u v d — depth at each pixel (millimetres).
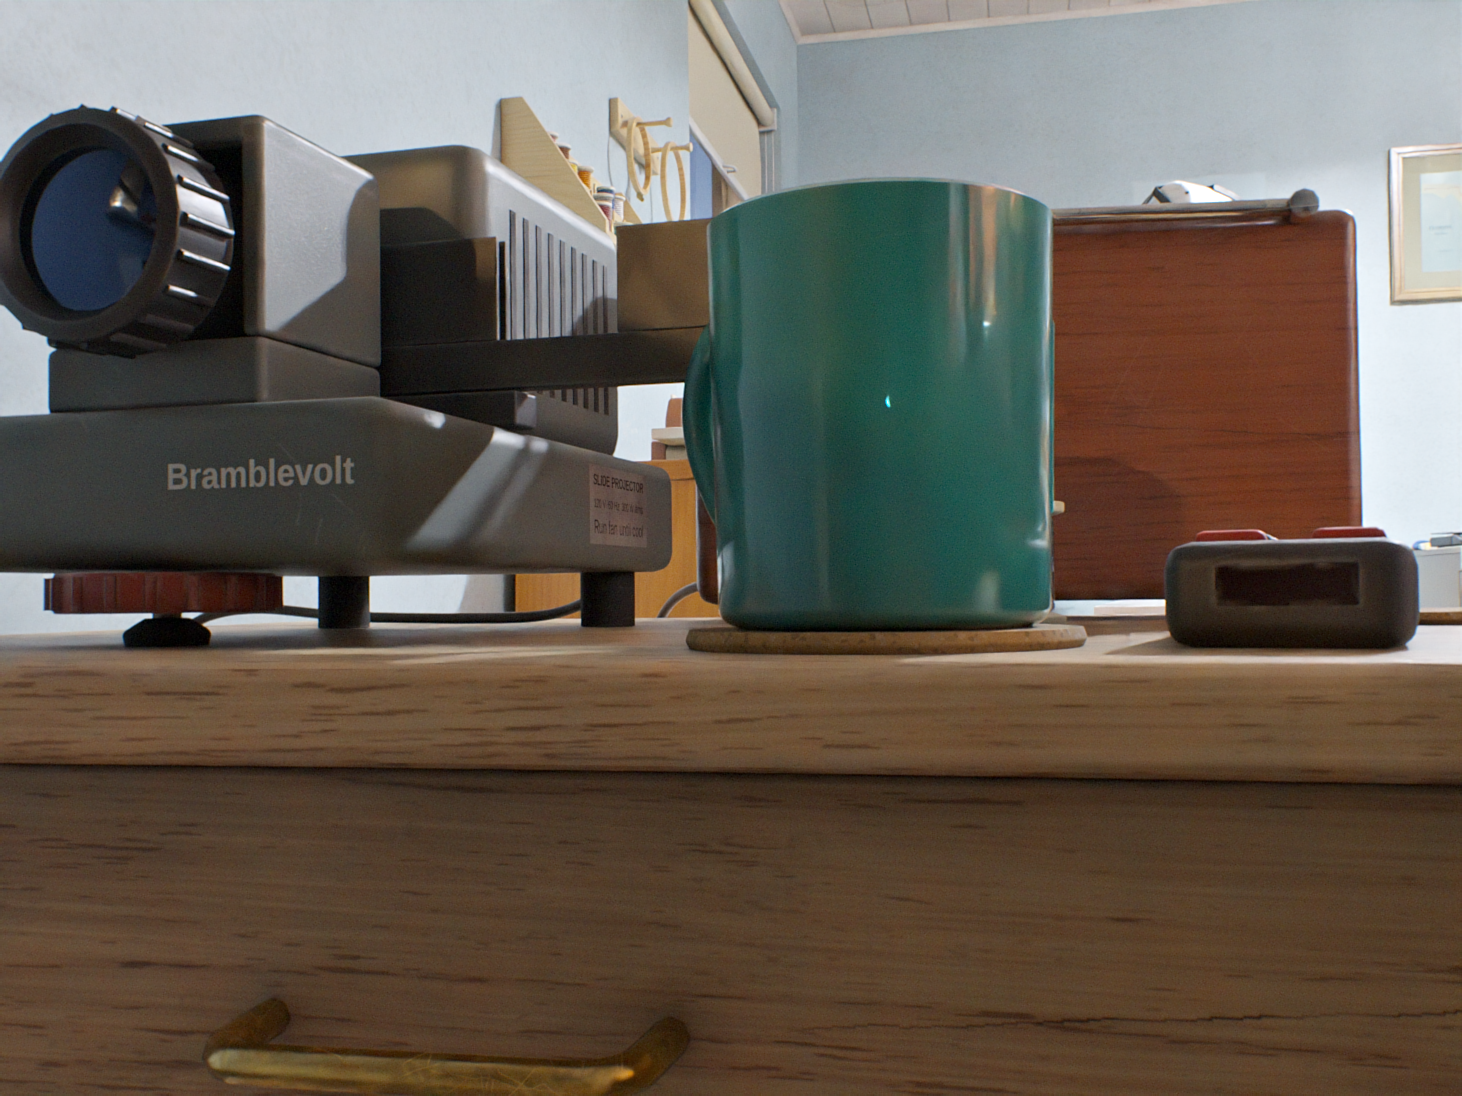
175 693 300
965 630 308
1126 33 4099
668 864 297
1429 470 3903
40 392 993
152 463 385
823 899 290
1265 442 573
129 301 371
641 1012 298
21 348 976
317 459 372
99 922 324
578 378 442
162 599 381
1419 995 267
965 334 303
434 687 288
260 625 692
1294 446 571
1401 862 268
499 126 1862
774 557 311
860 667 272
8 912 329
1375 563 292
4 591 955
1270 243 575
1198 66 4056
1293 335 573
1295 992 271
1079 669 263
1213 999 274
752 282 315
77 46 1040
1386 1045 268
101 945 324
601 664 283
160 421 386
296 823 315
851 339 302
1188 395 577
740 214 318
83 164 381
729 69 3555
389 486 370
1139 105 4086
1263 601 300
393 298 460
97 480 390
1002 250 308
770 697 273
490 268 451
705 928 295
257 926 316
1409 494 3912
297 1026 314
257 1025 301
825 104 4275
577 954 301
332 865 313
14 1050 328
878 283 301
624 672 280
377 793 311
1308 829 272
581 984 300
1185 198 2707
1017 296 311
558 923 302
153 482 385
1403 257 3912
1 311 958
